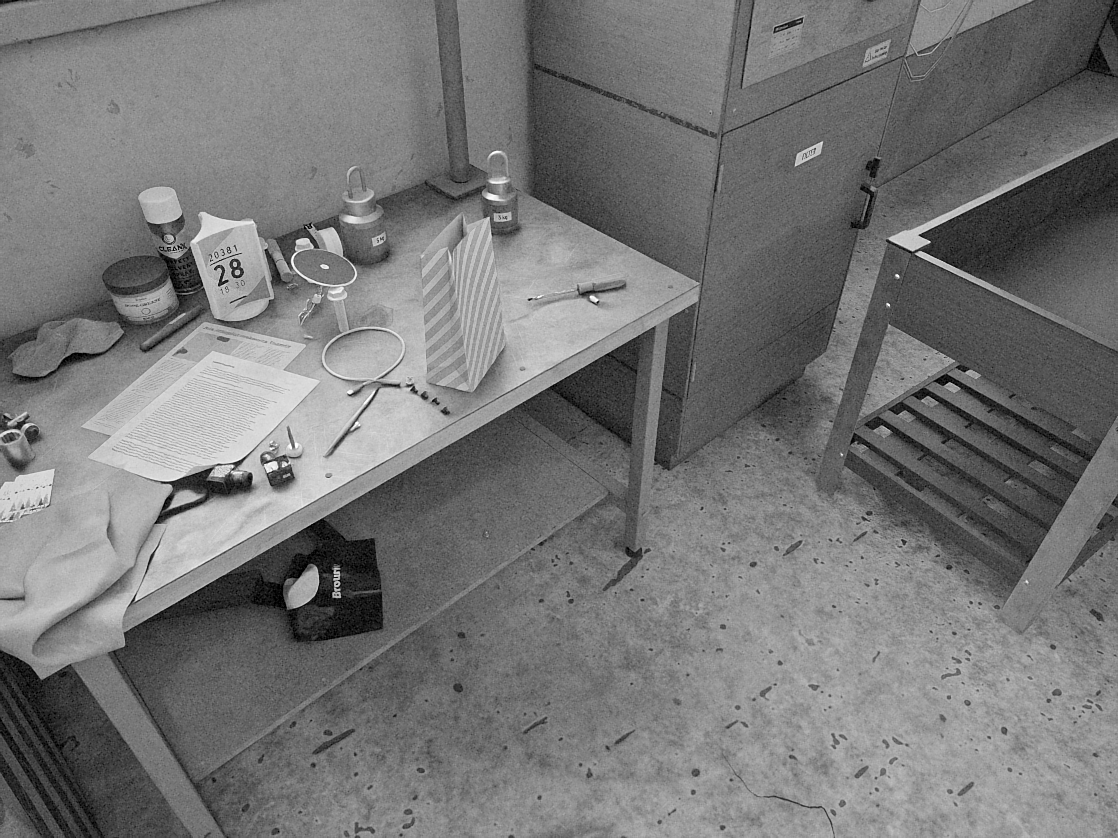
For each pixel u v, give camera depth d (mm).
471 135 1966
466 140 1813
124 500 1155
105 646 994
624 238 1974
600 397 2356
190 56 1461
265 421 1280
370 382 1346
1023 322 1615
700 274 1844
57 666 1002
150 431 1263
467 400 1319
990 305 1657
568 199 2063
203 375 1365
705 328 1979
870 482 2118
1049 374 1615
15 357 1379
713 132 1637
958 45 3460
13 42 1253
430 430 1266
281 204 1720
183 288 1536
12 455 1197
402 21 1702
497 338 1390
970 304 1691
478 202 1817
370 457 1223
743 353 2184
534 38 1893
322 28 1596
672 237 1854
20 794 1120
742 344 2154
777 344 2299
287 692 1624
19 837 1044
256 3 1492
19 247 1427
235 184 1632
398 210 1790
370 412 1298
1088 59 4622
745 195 1808
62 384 1351
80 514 1098
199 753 1533
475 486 2036
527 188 2177
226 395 1326
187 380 1355
